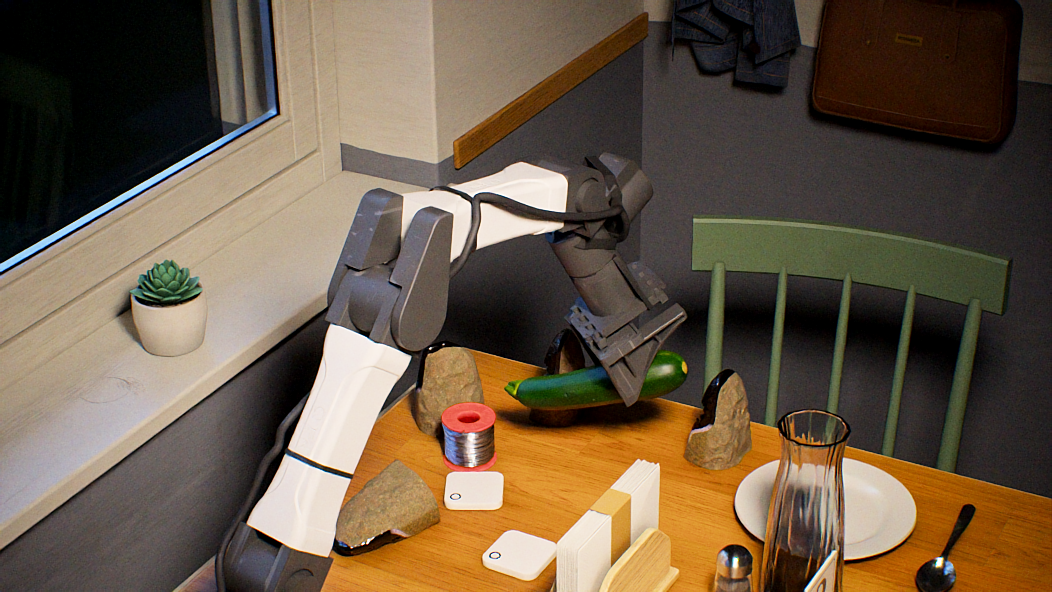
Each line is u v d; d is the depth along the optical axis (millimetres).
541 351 2795
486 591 1767
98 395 1923
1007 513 1870
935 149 2725
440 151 2378
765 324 3005
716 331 2313
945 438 2236
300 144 2361
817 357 2981
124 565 1943
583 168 1732
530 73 2564
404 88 2352
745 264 2298
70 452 1821
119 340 2033
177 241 2162
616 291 1815
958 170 2720
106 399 1915
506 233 1668
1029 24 2573
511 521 1874
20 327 1947
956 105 2542
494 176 1692
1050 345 2763
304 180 2380
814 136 2817
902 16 2539
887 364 2921
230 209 2245
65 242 1993
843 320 2279
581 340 1903
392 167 2416
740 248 2289
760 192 2907
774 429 2028
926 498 1898
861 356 2939
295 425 2197
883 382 2938
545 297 2767
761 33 2607
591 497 1912
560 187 1699
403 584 1779
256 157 2278
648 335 1815
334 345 1579
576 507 1895
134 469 1924
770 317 2995
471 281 2535
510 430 2035
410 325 1560
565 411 2031
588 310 1855
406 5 2296
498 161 2533
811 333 2968
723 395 1917
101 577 1911
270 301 2113
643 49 2905
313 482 1554
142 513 1953
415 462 1979
